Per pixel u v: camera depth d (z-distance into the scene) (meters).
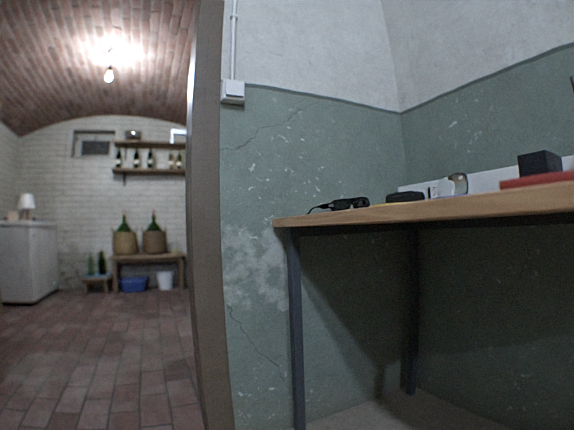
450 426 0.795
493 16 0.764
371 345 1.069
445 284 1.019
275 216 0.942
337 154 1.059
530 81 0.696
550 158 0.516
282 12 1.012
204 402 0.809
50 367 1.181
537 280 0.703
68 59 2.103
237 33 0.929
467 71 0.899
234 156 0.900
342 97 1.091
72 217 3.281
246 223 0.901
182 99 3.173
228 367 0.836
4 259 2.150
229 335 0.851
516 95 0.746
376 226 1.013
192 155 0.842
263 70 0.961
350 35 1.143
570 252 0.615
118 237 3.176
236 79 0.918
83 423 0.800
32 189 3.066
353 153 1.090
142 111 3.548
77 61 2.182
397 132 1.200
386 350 1.099
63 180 3.254
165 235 3.494
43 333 1.640
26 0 1.222
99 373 1.225
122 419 0.881
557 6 0.545
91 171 3.418
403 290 1.153
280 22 1.004
